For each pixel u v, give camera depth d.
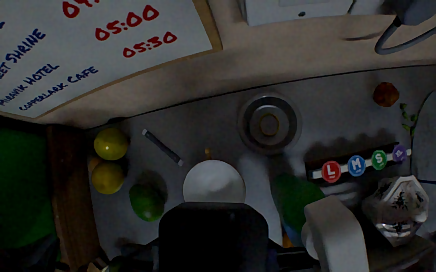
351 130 0.302
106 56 0.164
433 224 0.230
